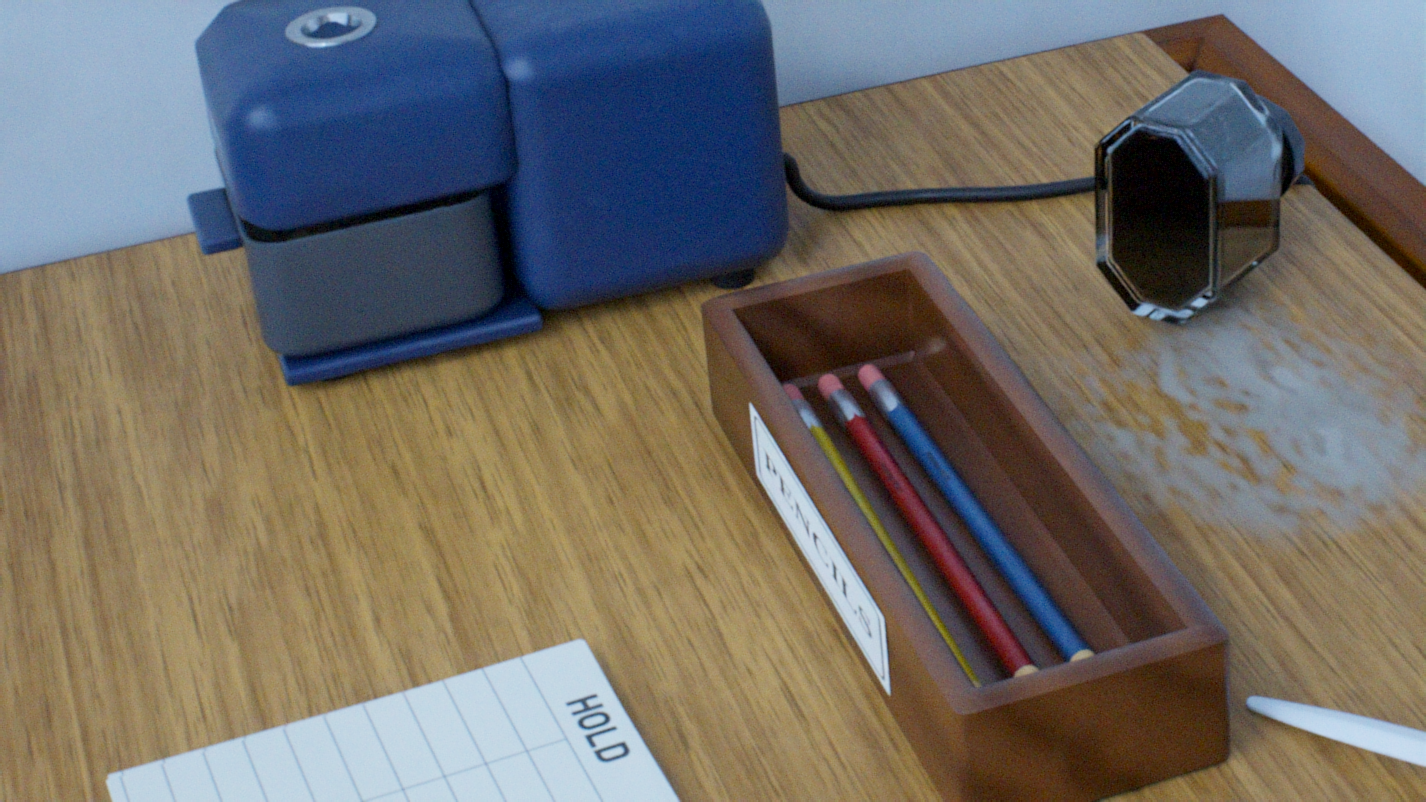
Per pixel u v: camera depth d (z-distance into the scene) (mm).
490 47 845
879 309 836
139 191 980
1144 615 700
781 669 728
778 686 721
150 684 733
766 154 881
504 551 781
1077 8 1087
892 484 777
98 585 775
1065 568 747
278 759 690
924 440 794
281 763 689
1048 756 661
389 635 749
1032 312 882
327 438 838
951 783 664
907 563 753
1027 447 761
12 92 948
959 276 905
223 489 816
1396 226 959
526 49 842
